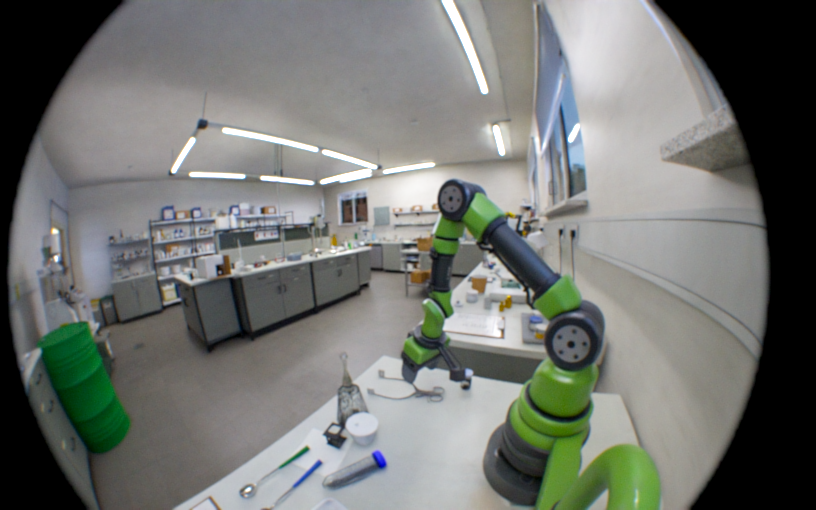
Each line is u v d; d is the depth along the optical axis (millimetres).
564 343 223
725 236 89
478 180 5665
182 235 4116
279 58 1448
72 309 907
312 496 271
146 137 1872
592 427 324
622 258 450
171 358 2040
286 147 3816
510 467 266
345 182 7799
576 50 506
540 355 668
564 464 174
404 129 3510
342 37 1325
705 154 87
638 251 362
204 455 970
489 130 3371
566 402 216
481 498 254
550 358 240
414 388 566
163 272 3791
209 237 5034
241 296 2641
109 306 2689
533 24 961
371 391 551
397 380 610
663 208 281
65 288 826
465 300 1258
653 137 260
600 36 287
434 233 381
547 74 1003
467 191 311
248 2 716
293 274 3236
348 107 2642
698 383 131
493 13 967
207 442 1081
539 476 227
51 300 638
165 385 1551
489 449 312
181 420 1202
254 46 1198
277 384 1857
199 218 4412
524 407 262
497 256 314
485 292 1382
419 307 3810
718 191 102
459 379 384
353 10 1027
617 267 548
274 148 3752
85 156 1297
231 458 1011
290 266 3180
